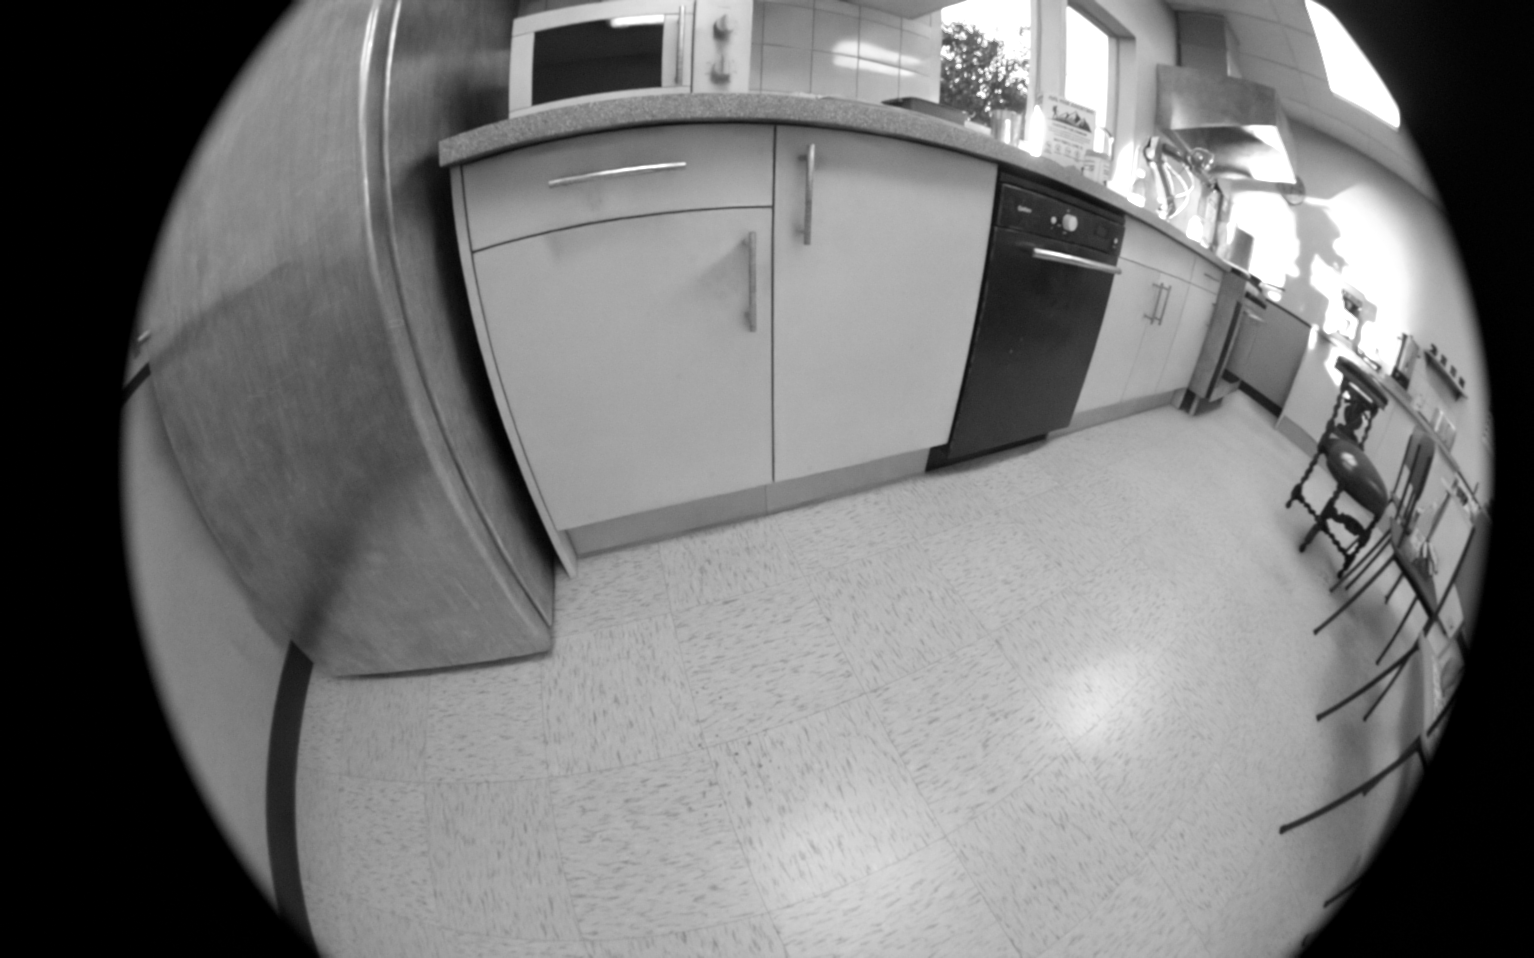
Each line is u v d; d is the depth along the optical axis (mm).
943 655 778
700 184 554
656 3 420
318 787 258
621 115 417
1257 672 592
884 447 1032
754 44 789
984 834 483
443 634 556
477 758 504
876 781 578
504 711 598
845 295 763
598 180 489
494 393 596
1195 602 819
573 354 627
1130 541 1024
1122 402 1586
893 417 988
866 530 1063
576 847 430
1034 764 573
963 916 368
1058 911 335
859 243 710
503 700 616
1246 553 941
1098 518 1107
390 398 344
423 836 331
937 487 1209
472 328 566
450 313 476
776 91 903
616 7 398
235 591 257
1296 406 1624
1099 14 894
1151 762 516
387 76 157
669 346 691
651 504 860
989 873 424
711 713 670
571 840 438
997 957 292
